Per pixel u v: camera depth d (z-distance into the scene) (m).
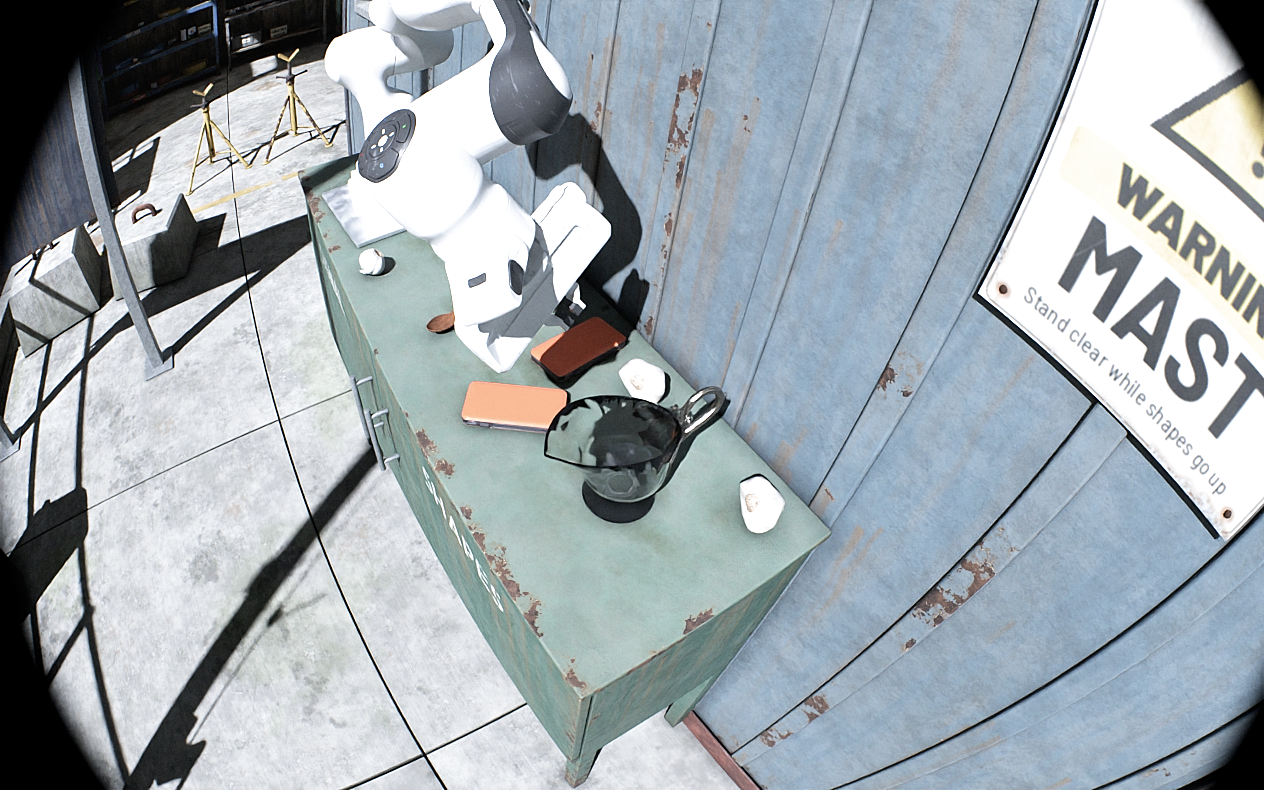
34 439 1.557
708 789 1.378
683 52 0.683
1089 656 0.495
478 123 0.491
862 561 0.764
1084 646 0.499
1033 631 0.557
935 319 0.550
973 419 0.558
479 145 0.511
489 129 0.497
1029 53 0.360
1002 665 0.606
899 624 0.731
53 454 1.553
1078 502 0.477
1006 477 0.544
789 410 0.783
